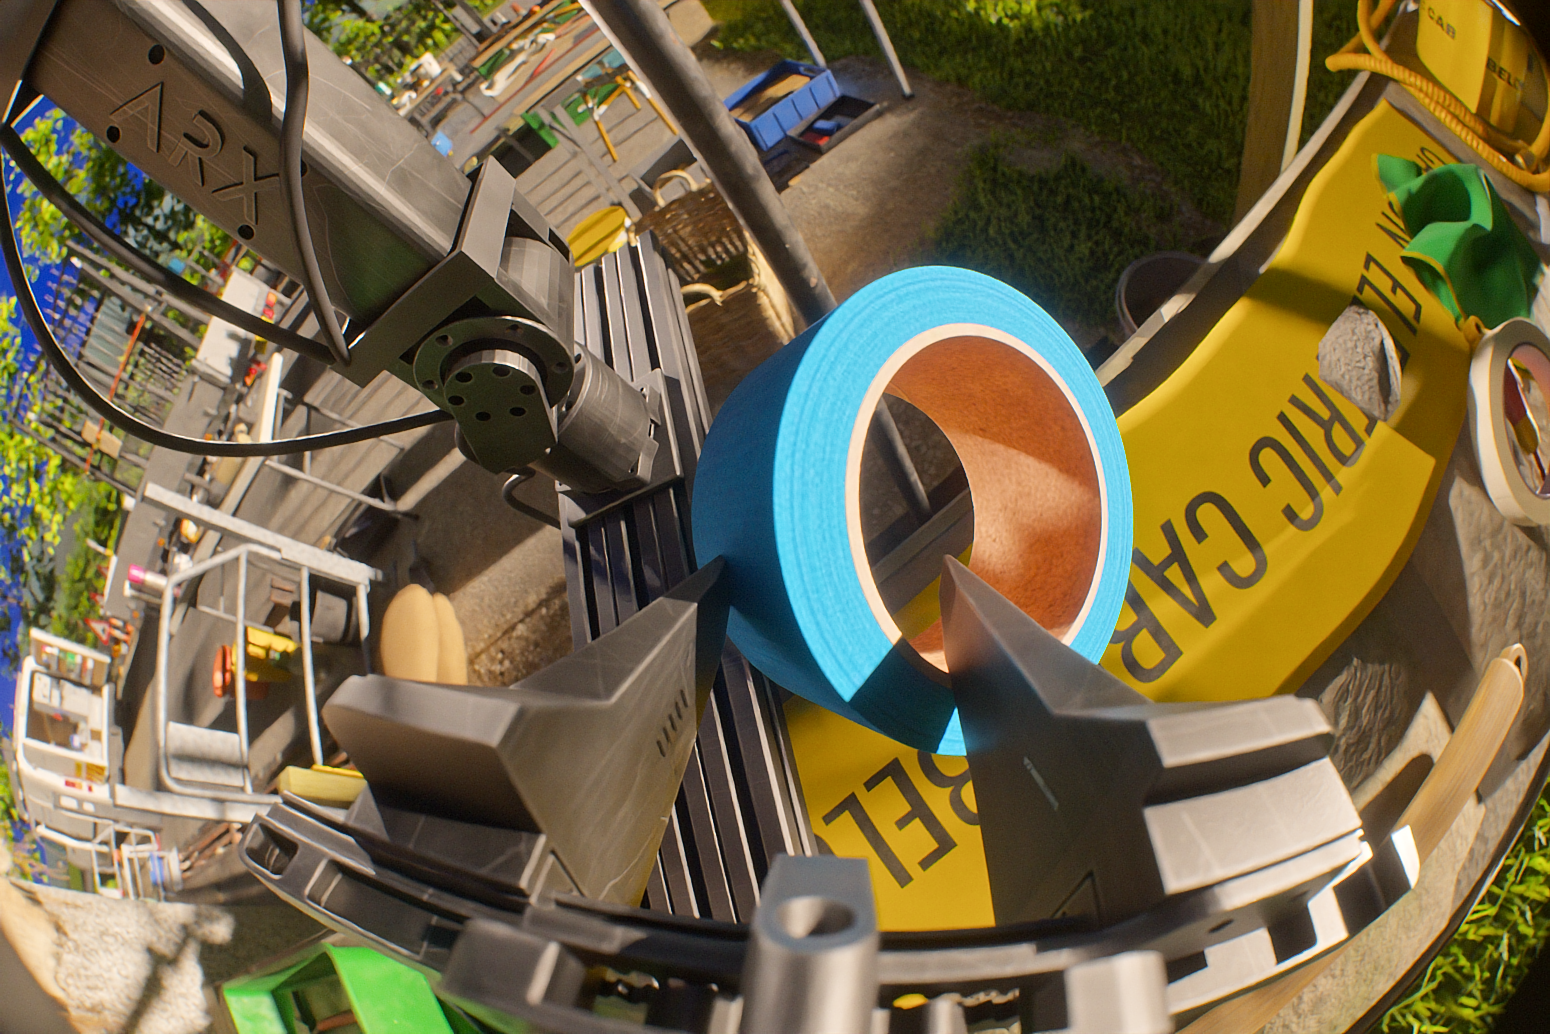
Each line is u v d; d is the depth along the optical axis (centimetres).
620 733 7.7
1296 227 19.3
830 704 11.2
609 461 26.4
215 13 6.4
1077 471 13.5
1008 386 13.8
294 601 189.2
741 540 11.2
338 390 300.3
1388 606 13.8
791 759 23.3
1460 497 11.4
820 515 10.0
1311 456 17.0
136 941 44.8
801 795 22.6
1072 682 7.0
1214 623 17.6
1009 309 12.3
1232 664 16.7
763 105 187.6
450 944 5.2
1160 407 21.4
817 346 10.3
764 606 10.9
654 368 32.3
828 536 10.0
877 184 160.7
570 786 6.5
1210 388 20.4
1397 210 14.2
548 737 6.0
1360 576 14.3
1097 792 5.1
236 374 283.8
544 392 20.4
